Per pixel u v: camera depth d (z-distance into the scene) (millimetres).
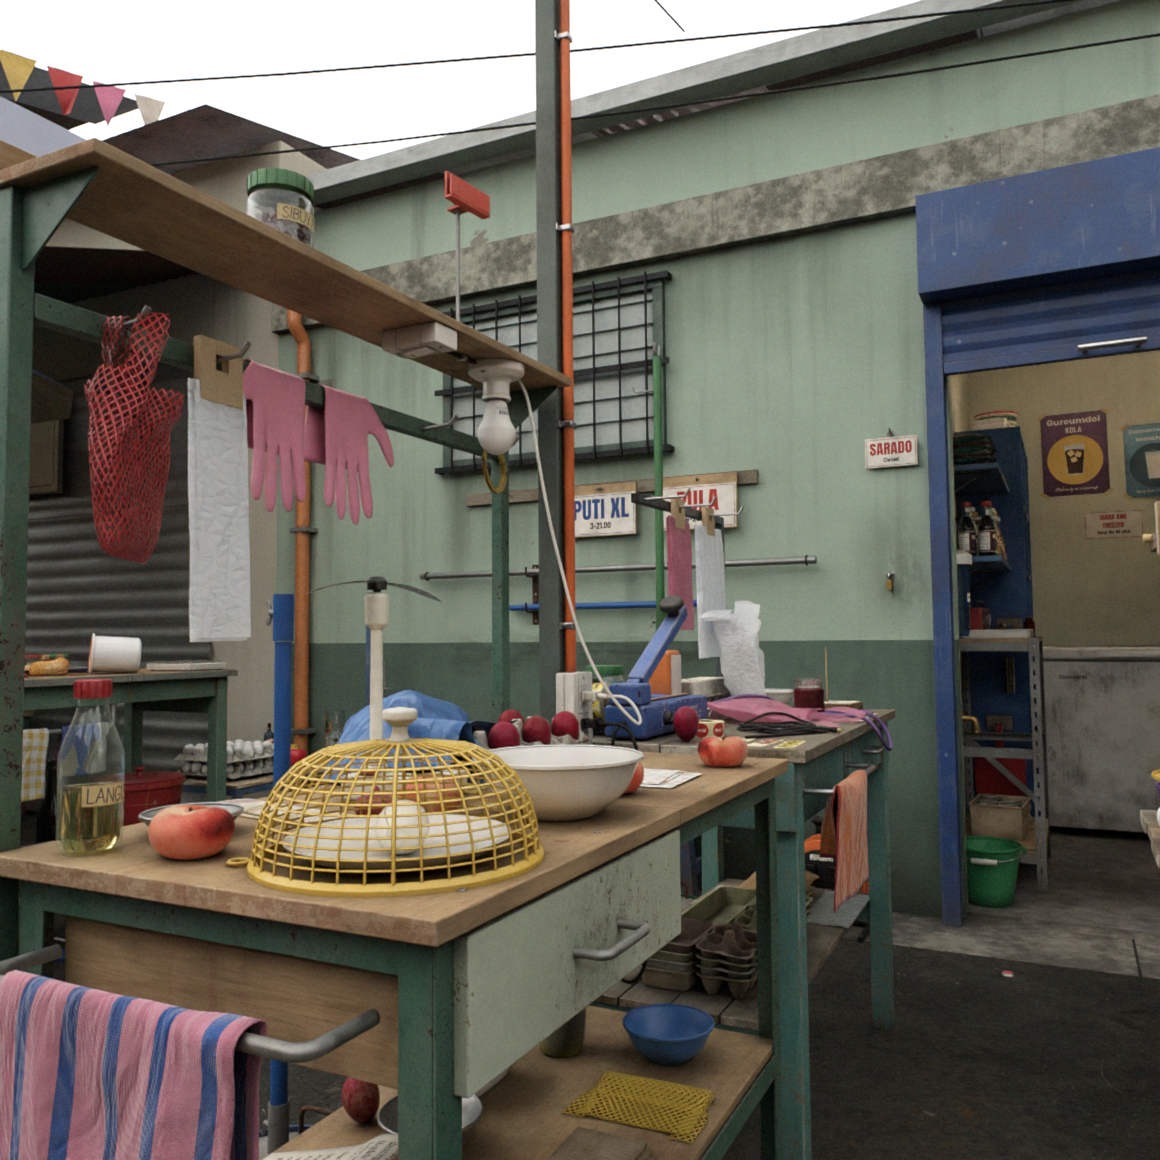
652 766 1376
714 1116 1183
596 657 3751
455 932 658
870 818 2300
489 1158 1093
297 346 4423
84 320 955
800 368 3449
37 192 894
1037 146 3091
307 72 2465
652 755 1501
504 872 746
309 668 4389
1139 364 4822
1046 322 3033
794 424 3449
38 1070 712
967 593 3367
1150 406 4792
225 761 3301
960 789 3145
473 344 1398
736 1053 1360
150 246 1038
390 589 4208
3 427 881
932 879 3169
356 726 1277
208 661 3323
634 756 1030
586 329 3820
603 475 3776
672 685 2174
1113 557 4831
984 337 3110
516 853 835
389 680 4186
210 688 3264
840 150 3424
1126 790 4281
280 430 1185
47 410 4713
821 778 1740
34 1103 710
